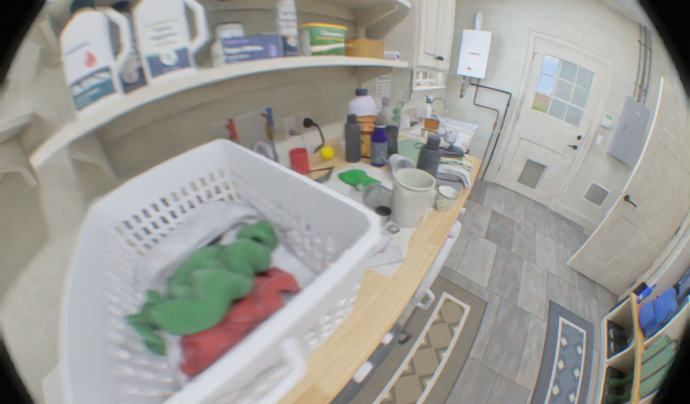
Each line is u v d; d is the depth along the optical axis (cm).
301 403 24.1
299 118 90.4
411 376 93.0
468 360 95.0
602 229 94.2
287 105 82.1
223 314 22.6
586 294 103.8
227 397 13.0
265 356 14.7
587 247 110.4
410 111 172.6
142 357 19.3
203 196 52.5
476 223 191.0
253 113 71.5
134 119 39.2
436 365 95.9
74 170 28.9
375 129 73.7
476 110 221.3
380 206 54.9
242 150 41.2
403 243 50.3
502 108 195.7
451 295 132.1
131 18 20.1
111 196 31.8
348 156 85.1
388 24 82.1
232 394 13.5
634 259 67.2
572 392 51.3
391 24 81.2
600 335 70.5
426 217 57.9
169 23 22.8
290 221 39.1
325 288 15.8
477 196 228.8
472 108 223.7
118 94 23.2
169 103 45.7
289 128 88.2
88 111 18.5
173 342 29.0
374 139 75.2
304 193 30.4
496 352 94.6
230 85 58.2
